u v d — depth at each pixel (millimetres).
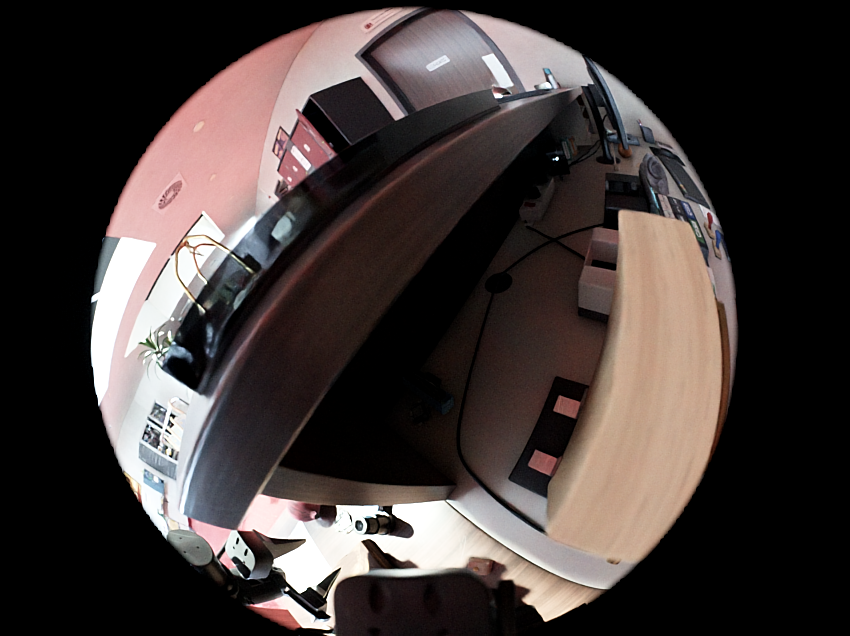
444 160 91
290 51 603
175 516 1643
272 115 1757
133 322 1875
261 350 64
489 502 233
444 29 451
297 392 76
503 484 239
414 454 307
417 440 348
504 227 514
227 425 59
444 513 251
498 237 505
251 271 1461
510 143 123
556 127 598
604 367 74
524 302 390
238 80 562
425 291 393
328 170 1703
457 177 100
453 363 402
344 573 214
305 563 266
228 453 60
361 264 81
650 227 51
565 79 459
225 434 59
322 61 868
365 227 78
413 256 96
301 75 1051
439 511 256
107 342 1013
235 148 1822
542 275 399
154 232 1365
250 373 63
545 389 284
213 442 55
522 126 129
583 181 489
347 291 80
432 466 298
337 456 155
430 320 421
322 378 82
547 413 254
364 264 82
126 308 1409
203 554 54
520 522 195
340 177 1722
